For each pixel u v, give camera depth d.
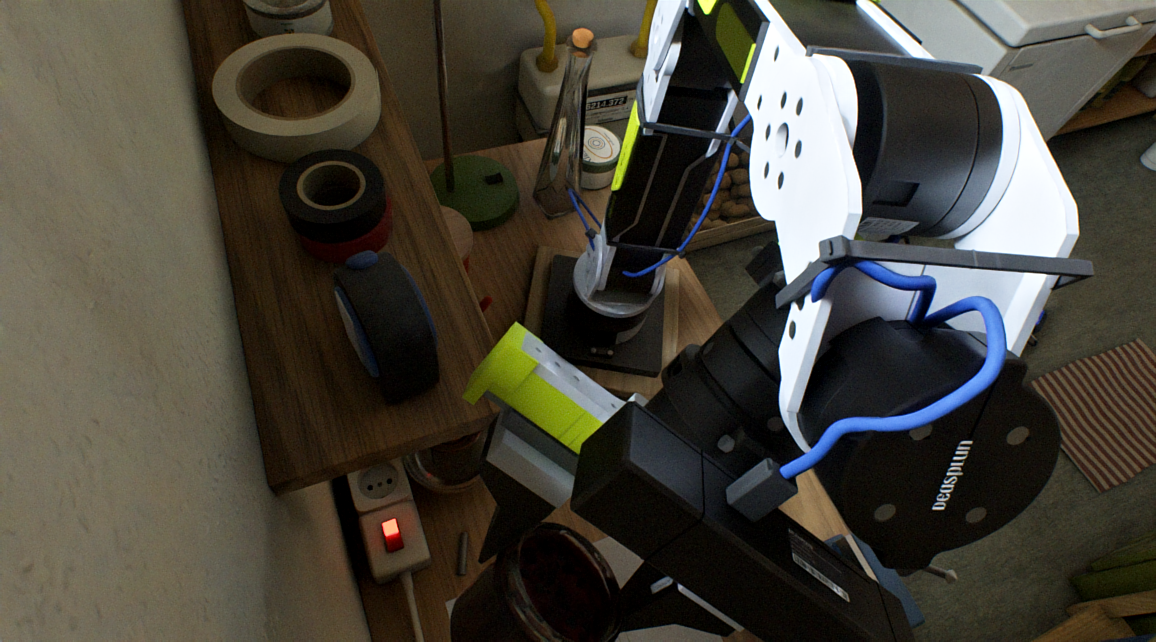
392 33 1.408
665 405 0.259
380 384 0.358
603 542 0.652
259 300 0.388
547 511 0.269
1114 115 2.534
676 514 0.176
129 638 0.143
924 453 0.170
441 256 0.423
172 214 0.293
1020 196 0.195
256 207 0.425
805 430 0.204
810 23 0.256
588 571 0.317
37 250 0.152
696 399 0.242
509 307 0.787
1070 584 1.605
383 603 0.597
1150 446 1.847
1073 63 1.612
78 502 0.137
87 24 0.244
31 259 0.147
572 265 0.792
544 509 0.268
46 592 0.117
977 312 0.197
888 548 0.186
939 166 0.195
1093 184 2.475
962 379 0.160
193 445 0.228
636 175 0.504
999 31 1.444
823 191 0.185
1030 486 0.178
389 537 0.584
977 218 0.208
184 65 0.447
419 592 0.606
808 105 0.198
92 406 0.157
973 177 0.197
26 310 0.139
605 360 0.727
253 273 0.398
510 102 1.706
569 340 0.735
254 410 0.353
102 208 0.203
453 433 0.370
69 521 0.132
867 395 0.173
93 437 0.153
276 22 0.493
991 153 0.195
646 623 0.297
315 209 0.383
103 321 0.179
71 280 0.165
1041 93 1.681
